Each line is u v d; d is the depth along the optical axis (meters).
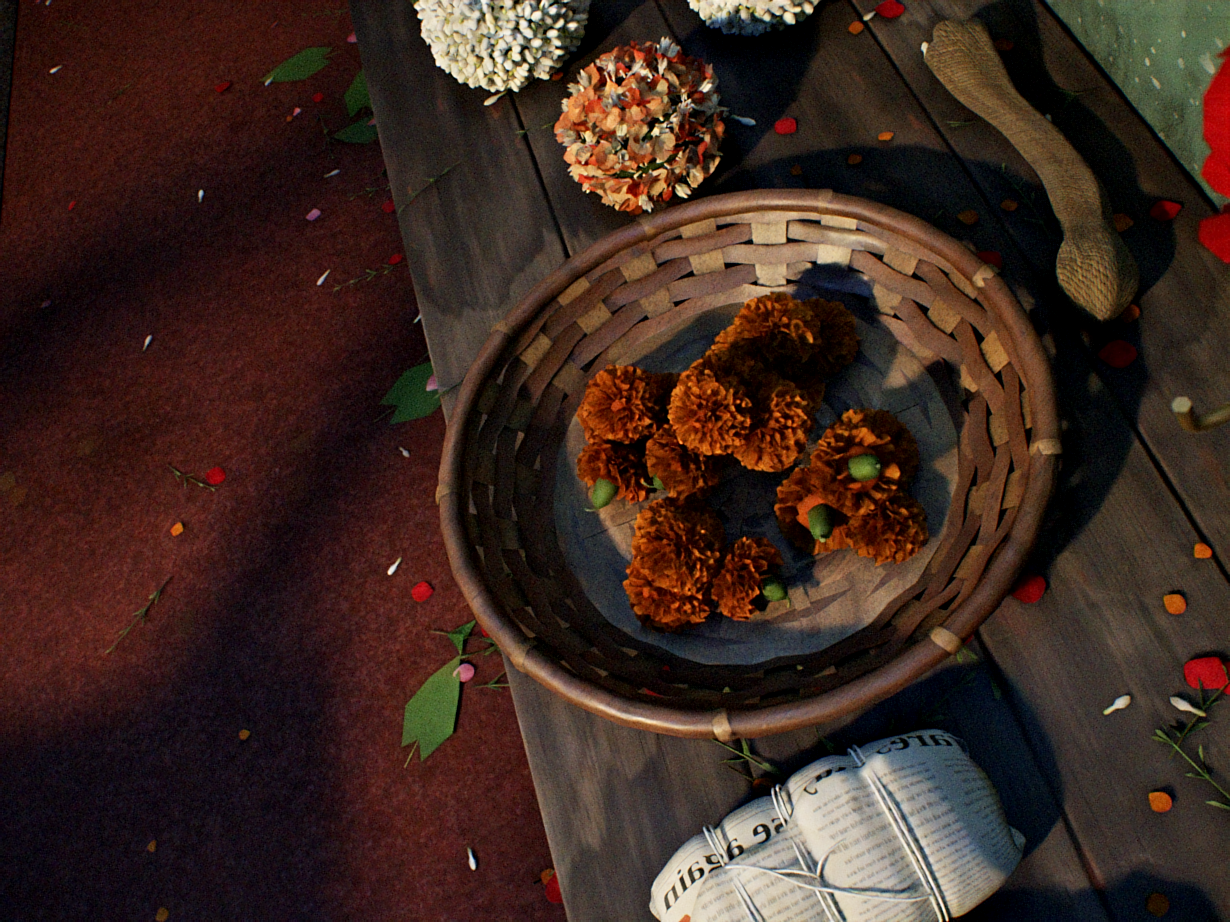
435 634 0.986
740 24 0.796
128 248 1.384
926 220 0.699
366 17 0.990
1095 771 0.522
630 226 0.697
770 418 0.600
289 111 1.409
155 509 1.161
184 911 0.936
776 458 0.603
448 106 0.895
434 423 1.096
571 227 0.790
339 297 1.220
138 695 1.057
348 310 1.206
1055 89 0.714
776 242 0.689
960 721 0.554
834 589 0.600
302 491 1.109
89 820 1.009
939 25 0.716
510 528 0.659
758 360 0.629
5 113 1.640
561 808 0.599
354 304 1.207
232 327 1.253
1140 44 0.654
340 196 1.298
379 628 1.007
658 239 0.703
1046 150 0.664
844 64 0.782
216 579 1.092
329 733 0.973
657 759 0.594
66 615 1.133
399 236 1.234
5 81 1.687
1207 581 0.545
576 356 0.711
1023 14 0.754
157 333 1.290
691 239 0.700
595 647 0.610
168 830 0.978
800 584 0.607
